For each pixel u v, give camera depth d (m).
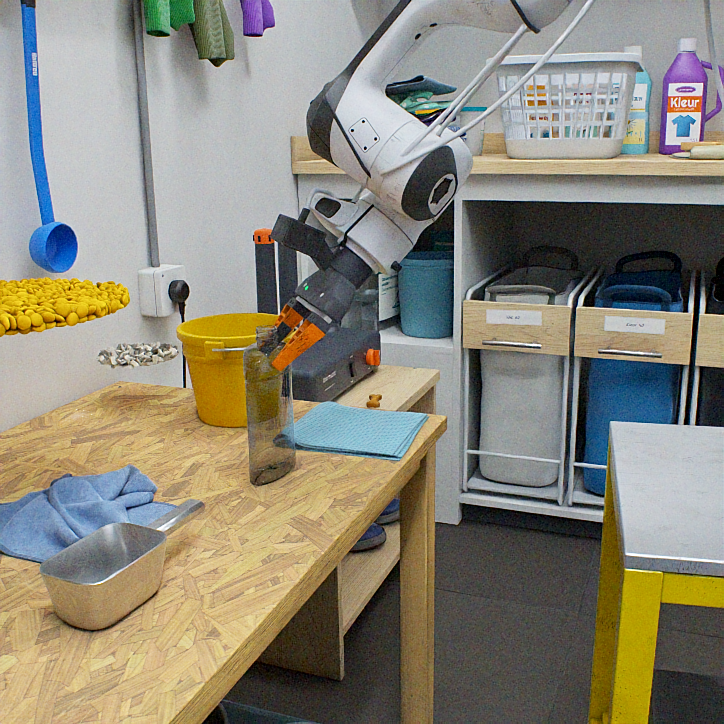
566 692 1.495
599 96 2.128
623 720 0.828
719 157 1.743
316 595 1.510
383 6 2.494
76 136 1.332
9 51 1.185
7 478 1.058
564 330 1.921
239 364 1.189
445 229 2.598
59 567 0.748
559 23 2.325
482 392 2.114
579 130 2.231
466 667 1.575
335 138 0.930
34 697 0.636
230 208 1.795
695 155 1.753
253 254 1.905
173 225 1.604
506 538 2.078
